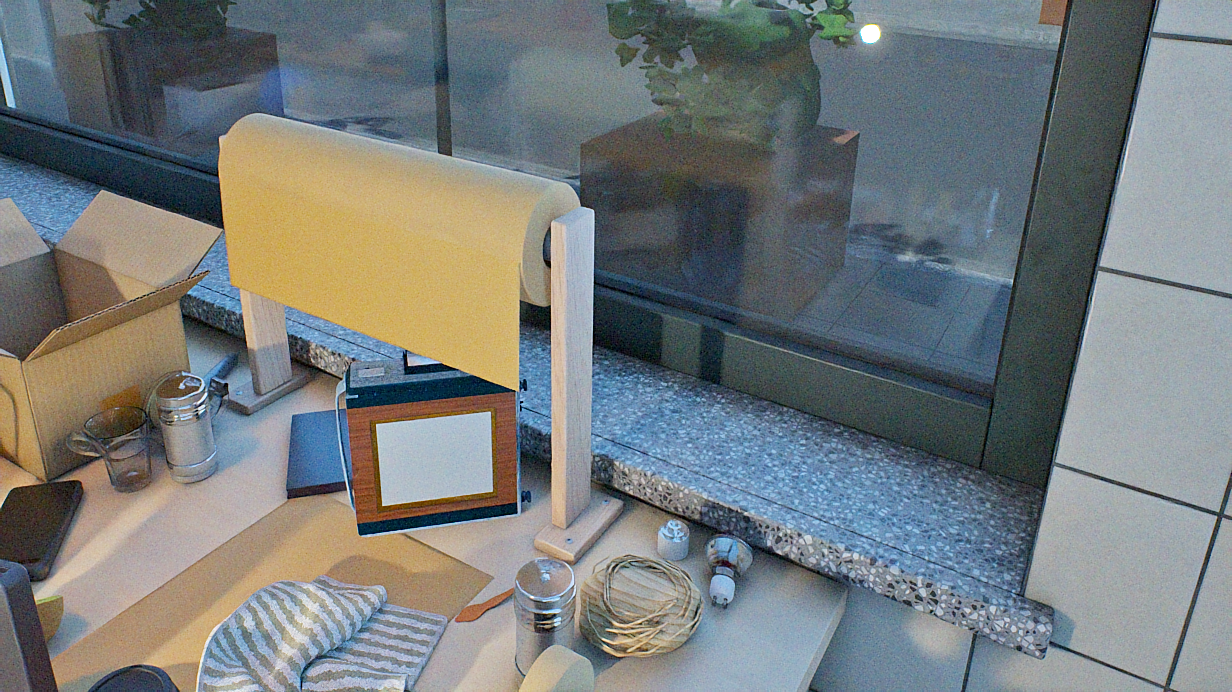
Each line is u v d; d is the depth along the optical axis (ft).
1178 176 2.101
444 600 2.782
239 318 4.070
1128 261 2.209
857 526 2.861
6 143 6.004
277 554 2.947
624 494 3.304
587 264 2.797
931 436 3.207
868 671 2.972
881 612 2.877
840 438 3.305
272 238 3.222
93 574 2.844
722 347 3.555
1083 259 2.775
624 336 3.792
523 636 2.404
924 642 2.827
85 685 2.463
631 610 2.595
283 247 3.204
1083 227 2.748
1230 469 2.228
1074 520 2.466
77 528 3.034
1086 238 2.753
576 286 2.765
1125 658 2.506
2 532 2.925
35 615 2.212
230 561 2.911
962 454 3.167
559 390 2.850
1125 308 2.243
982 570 2.695
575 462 2.991
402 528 3.053
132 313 3.274
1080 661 2.578
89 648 2.578
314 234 3.099
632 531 3.099
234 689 2.364
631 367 3.731
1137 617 2.455
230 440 3.514
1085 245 2.760
